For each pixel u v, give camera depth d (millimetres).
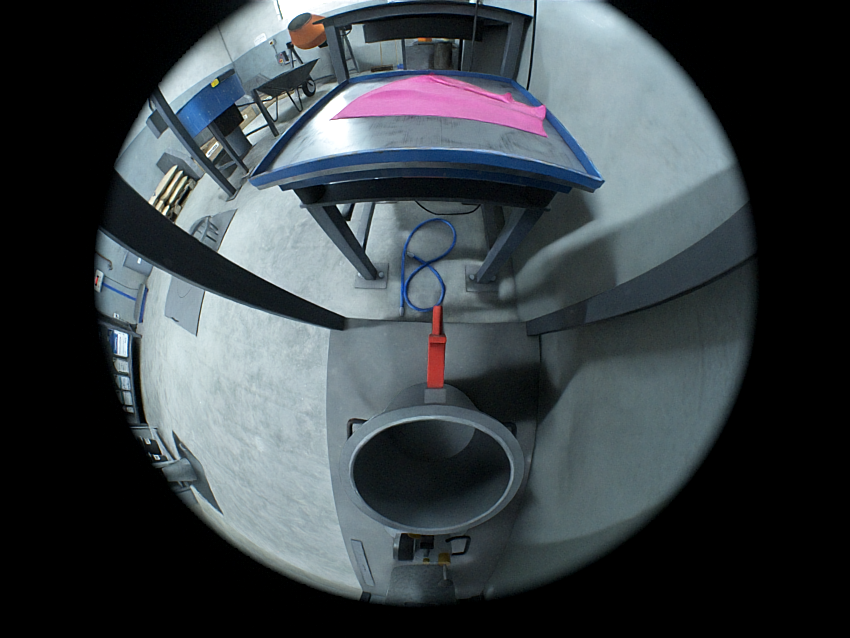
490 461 229
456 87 305
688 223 83
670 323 115
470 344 448
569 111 261
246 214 865
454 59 1338
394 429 370
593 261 289
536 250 525
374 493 170
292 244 765
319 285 695
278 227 806
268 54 1091
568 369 332
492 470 207
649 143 109
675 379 85
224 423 442
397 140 212
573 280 353
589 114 207
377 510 138
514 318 643
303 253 746
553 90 280
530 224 339
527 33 232
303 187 254
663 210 122
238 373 552
